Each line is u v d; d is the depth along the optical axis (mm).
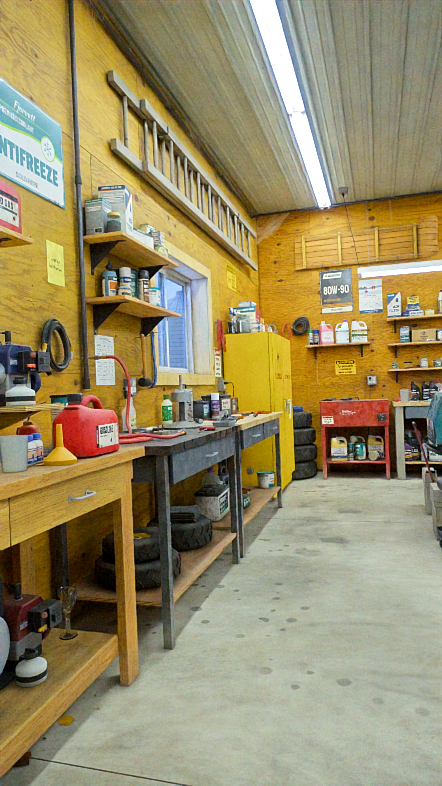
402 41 3575
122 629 2029
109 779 1545
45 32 2587
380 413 6131
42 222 2509
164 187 3784
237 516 3408
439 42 3601
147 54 3635
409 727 1725
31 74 2468
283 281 7016
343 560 3386
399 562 3307
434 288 6507
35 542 2373
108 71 3159
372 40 3582
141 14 3249
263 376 5197
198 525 3066
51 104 2615
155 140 3641
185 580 2576
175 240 4182
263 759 1603
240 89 4106
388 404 6114
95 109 3034
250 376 5233
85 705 1918
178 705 1895
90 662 1842
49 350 2428
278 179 5908
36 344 2431
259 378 5208
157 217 3849
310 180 5983
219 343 5011
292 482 6206
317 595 2839
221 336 5147
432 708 1820
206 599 2844
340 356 6831
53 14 2659
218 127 4689
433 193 6163
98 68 3085
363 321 6745
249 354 5232
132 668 2059
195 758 1619
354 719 1777
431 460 6053
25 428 2128
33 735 1536
